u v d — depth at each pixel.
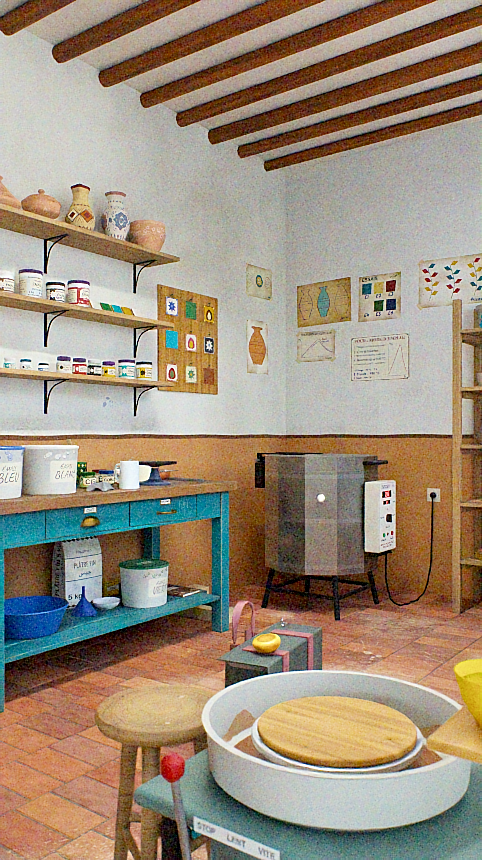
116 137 3.790
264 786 1.084
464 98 4.008
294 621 3.821
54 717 2.525
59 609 2.874
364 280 4.749
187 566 4.260
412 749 1.196
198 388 4.321
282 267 5.088
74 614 3.190
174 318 4.145
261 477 4.267
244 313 4.720
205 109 4.043
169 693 1.595
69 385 3.538
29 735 2.375
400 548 4.606
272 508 4.037
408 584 4.574
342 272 4.848
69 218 3.373
